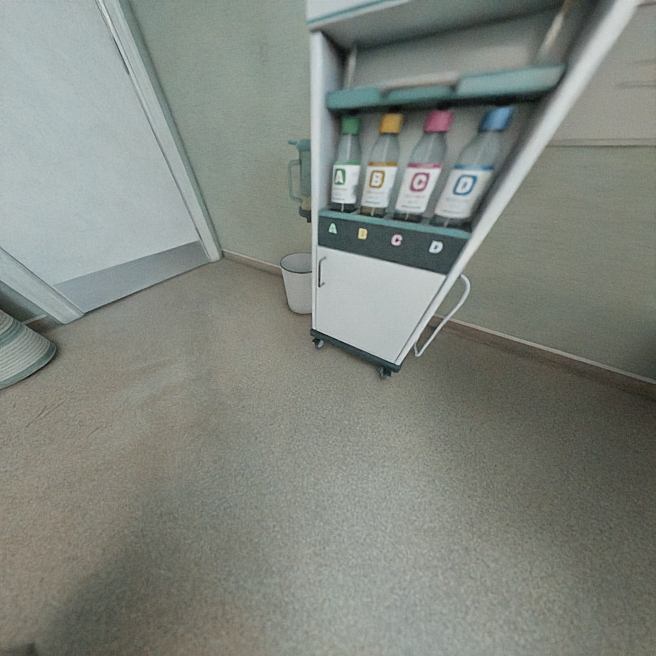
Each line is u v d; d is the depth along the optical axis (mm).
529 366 847
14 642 350
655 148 449
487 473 553
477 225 336
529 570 423
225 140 994
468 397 730
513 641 360
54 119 771
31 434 606
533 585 408
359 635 361
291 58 671
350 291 568
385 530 464
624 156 474
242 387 743
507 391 752
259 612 377
